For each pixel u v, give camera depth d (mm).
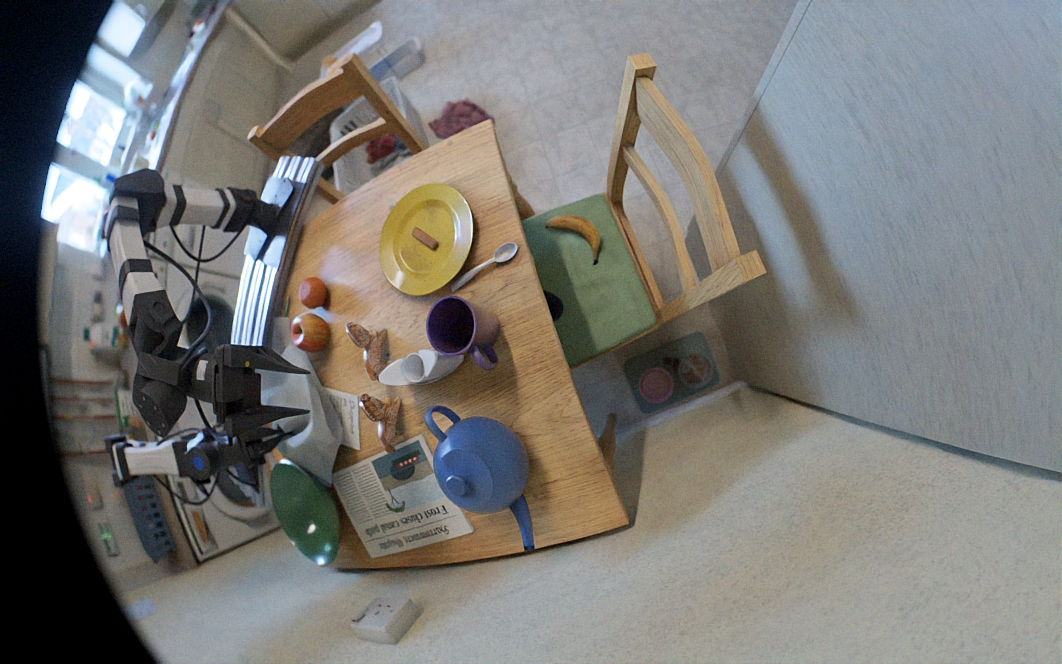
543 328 536
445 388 524
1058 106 85
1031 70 95
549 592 384
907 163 270
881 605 174
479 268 536
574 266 838
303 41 1399
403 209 546
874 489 339
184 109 578
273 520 804
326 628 265
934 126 217
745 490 504
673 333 1272
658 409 1232
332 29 1488
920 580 171
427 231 550
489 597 389
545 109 1385
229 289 965
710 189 432
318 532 462
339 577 458
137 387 92
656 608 302
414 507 491
